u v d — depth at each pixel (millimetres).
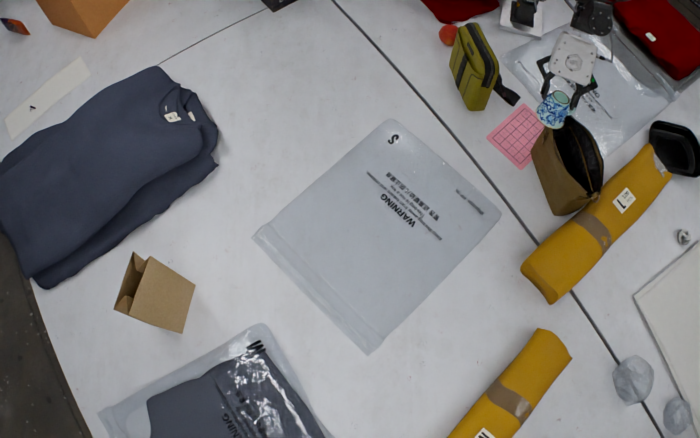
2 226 1098
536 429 984
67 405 1840
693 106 1299
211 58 1375
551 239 1081
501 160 1231
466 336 1073
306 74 1340
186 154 1139
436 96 1305
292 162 1240
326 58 1359
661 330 1036
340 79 1330
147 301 920
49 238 1089
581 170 1108
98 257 1158
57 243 1088
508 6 1409
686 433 940
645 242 1138
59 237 1091
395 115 1284
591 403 997
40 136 1229
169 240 1172
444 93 1308
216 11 1449
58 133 1155
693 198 1180
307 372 1053
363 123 1277
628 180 1119
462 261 1137
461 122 1273
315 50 1371
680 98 1310
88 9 1335
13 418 1800
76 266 1119
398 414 1014
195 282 1132
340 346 1073
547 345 1000
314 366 1058
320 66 1349
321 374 1051
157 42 1412
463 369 1045
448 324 1084
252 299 1116
